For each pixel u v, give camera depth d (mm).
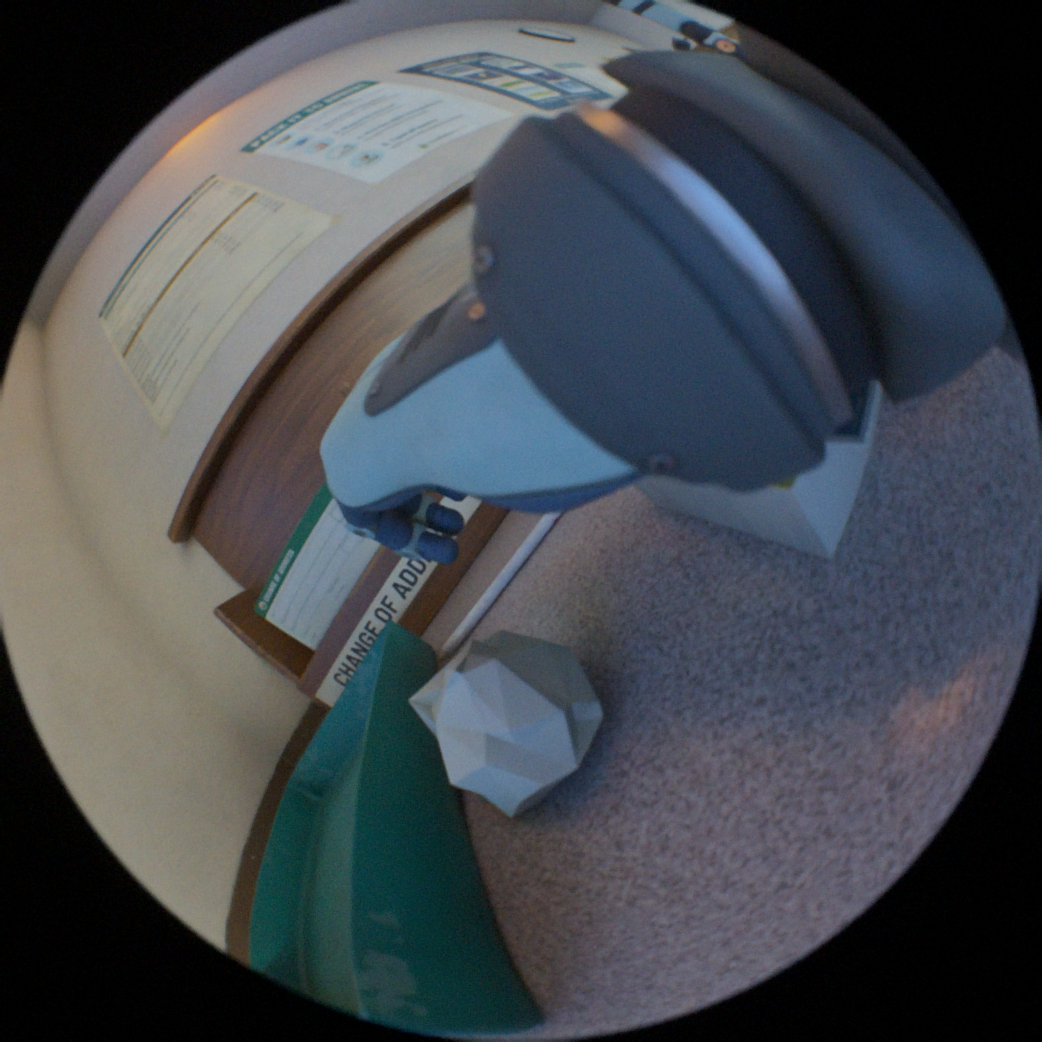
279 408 424
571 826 70
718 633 80
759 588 77
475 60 439
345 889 98
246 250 389
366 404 71
